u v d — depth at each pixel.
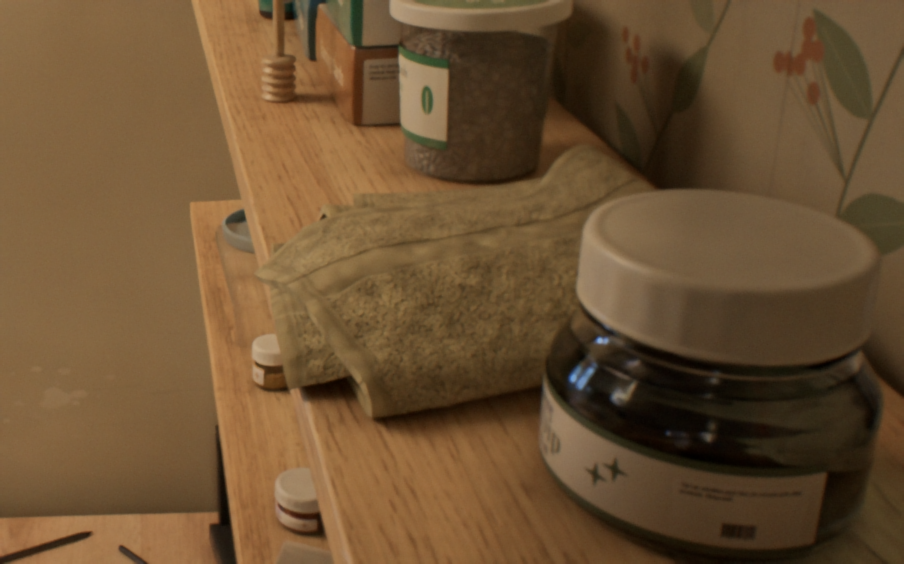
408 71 0.574
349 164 0.610
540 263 0.413
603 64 0.642
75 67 1.546
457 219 0.452
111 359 1.699
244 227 1.295
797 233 0.314
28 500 1.794
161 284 1.651
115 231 1.626
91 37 1.530
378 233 0.445
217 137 1.569
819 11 0.436
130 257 1.639
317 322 0.409
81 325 1.682
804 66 0.448
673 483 0.305
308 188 0.583
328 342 0.404
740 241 0.312
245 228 1.292
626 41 0.611
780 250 0.306
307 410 0.398
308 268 0.434
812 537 0.303
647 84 0.588
